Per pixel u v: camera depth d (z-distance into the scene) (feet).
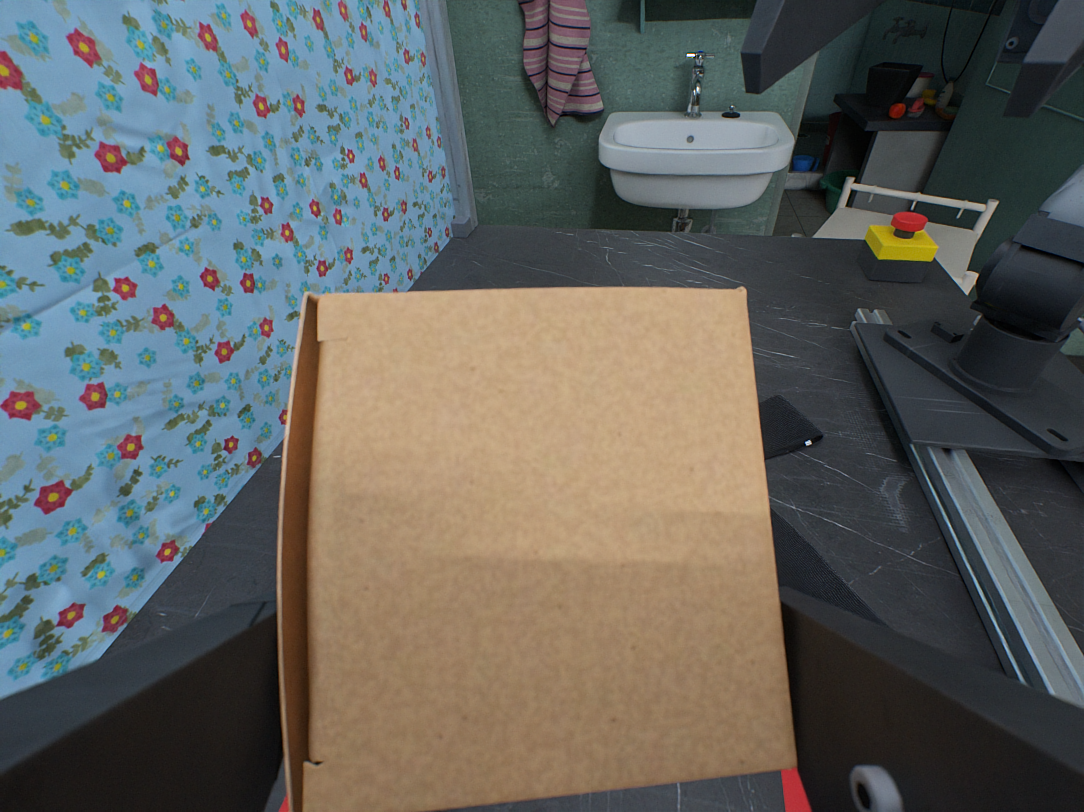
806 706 0.263
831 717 0.241
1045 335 1.338
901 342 1.681
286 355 1.640
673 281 2.373
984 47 7.325
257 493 1.488
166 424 1.247
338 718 0.250
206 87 1.266
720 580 0.278
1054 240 1.211
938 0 8.738
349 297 0.283
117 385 1.121
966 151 6.739
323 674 0.254
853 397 1.703
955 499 1.256
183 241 1.244
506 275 2.489
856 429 1.589
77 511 1.065
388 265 2.216
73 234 1.008
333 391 0.275
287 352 1.644
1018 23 0.664
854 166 9.648
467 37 4.526
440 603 0.262
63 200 0.986
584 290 0.289
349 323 0.281
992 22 7.195
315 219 1.716
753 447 0.292
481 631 0.261
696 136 4.346
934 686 0.182
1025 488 1.391
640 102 4.601
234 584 1.265
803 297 2.214
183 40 1.195
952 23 8.229
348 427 0.272
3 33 0.874
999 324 1.436
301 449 0.283
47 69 0.941
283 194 1.559
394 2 2.064
